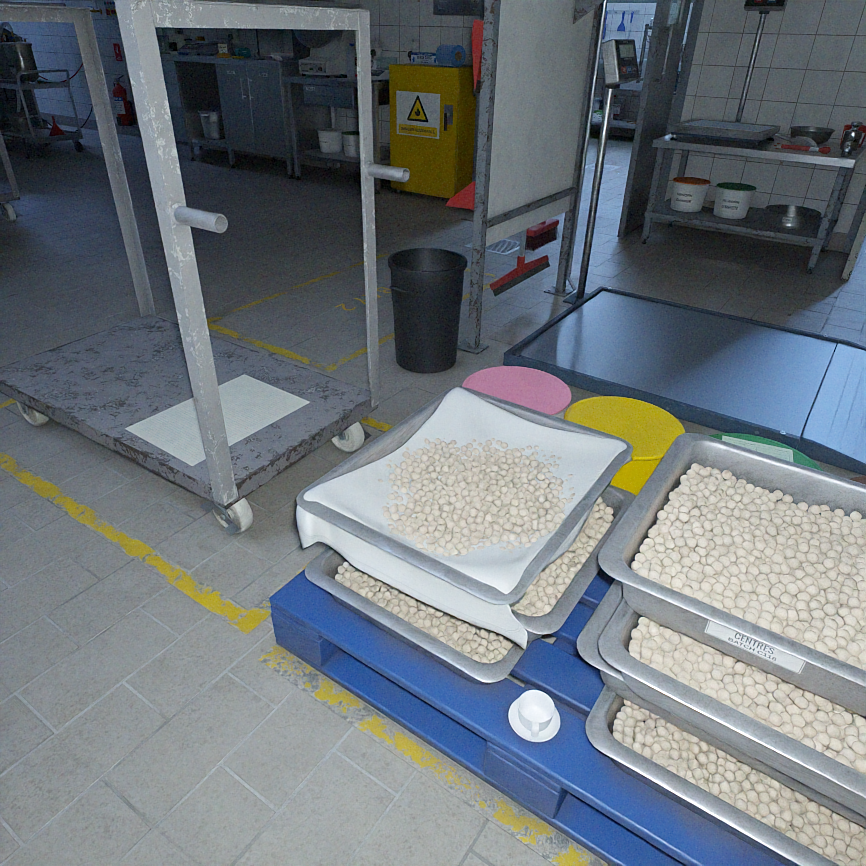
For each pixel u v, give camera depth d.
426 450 1.419
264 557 1.659
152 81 1.105
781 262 3.898
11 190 4.250
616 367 2.535
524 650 1.139
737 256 3.985
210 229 1.176
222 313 3.045
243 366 2.134
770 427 2.170
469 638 1.207
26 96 6.976
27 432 2.139
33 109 7.069
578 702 1.155
